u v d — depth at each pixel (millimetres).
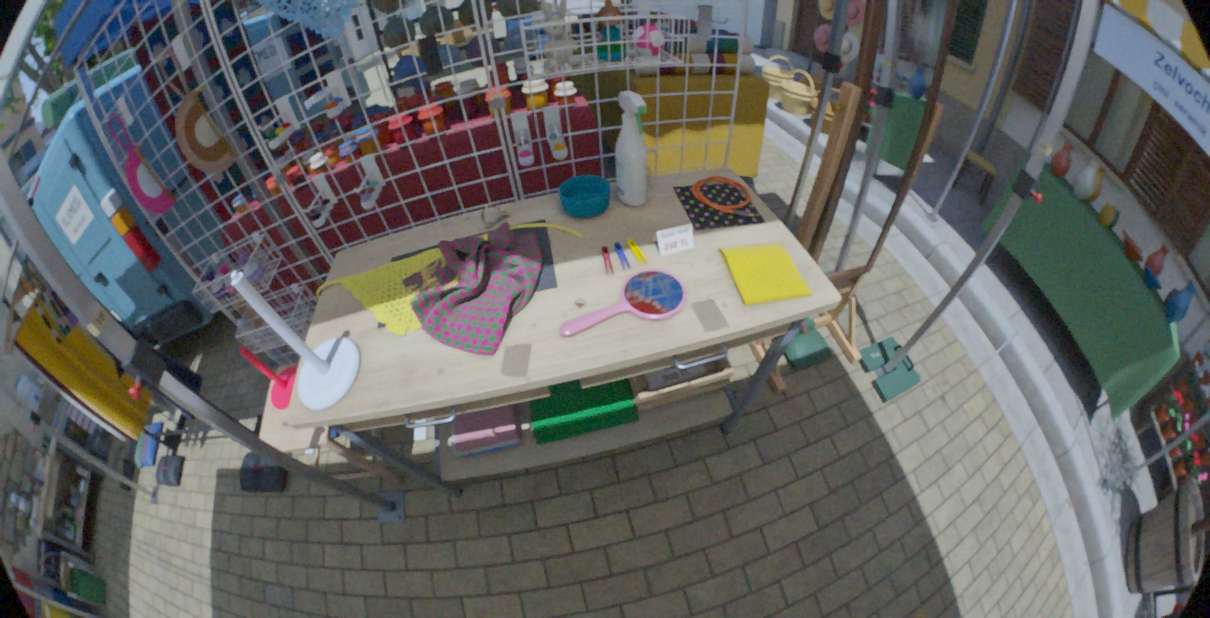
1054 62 850
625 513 1047
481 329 588
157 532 689
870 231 962
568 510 1061
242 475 985
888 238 1831
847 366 1314
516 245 733
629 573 920
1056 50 769
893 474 1000
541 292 655
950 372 1215
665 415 1081
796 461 1098
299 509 997
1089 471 541
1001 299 1307
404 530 999
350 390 535
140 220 794
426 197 1291
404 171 1184
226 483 1003
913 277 1607
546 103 1221
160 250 964
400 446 1207
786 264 657
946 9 428
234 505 943
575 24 2446
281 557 848
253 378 1404
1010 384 1096
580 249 723
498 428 1011
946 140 2445
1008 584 531
